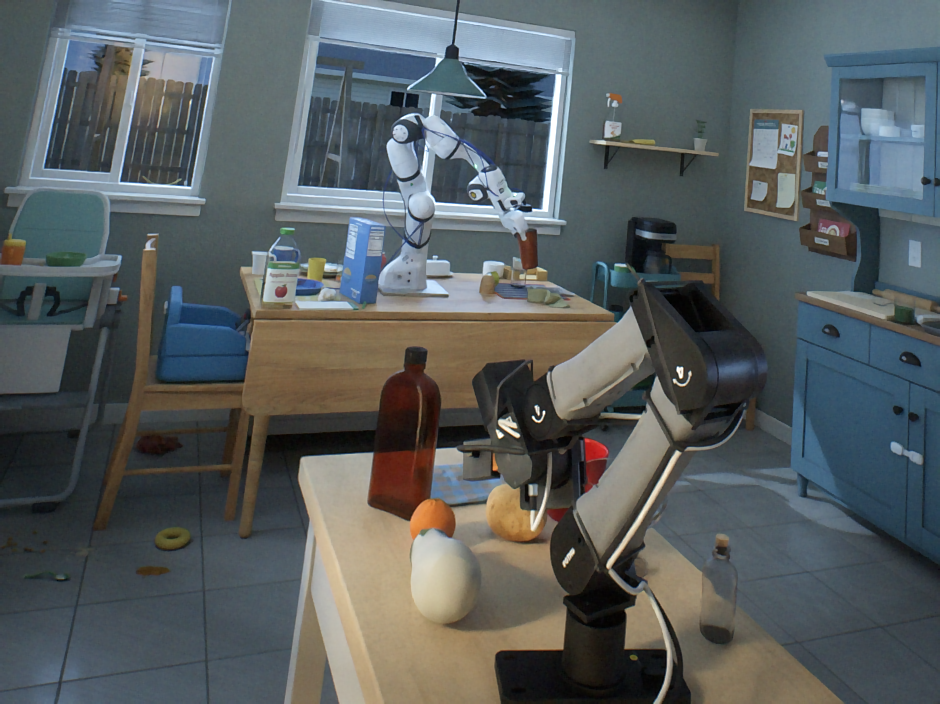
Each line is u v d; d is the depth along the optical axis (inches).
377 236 121.78
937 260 141.48
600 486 32.14
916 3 154.58
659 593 38.96
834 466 133.46
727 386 28.76
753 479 145.83
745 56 199.71
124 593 93.55
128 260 144.76
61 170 144.72
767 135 186.83
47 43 145.78
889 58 140.94
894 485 122.23
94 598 92.06
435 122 133.14
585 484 39.68
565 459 39.08
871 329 130.70
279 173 156.73
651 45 194.15
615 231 184.86
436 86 133.82
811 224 169.66
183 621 89.63
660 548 43.36
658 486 29.42
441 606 33.57
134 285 144.72
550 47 184.05
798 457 140.45
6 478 117.72
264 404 107.45
